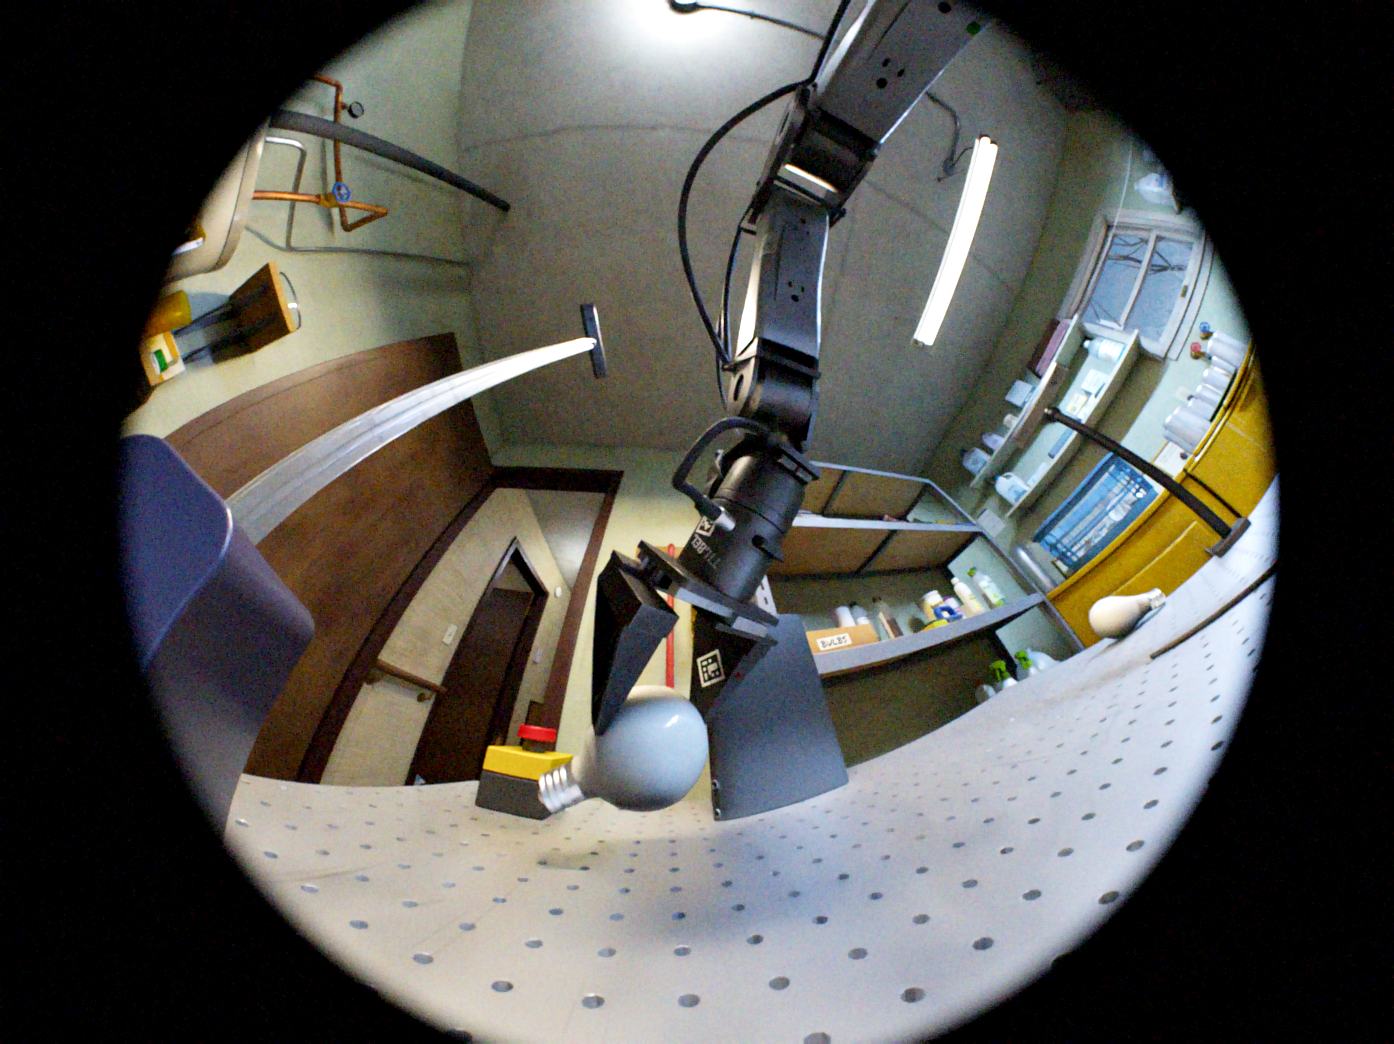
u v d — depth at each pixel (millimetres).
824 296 1096
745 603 151
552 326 1129
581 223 805
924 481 1194
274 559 229
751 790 159
